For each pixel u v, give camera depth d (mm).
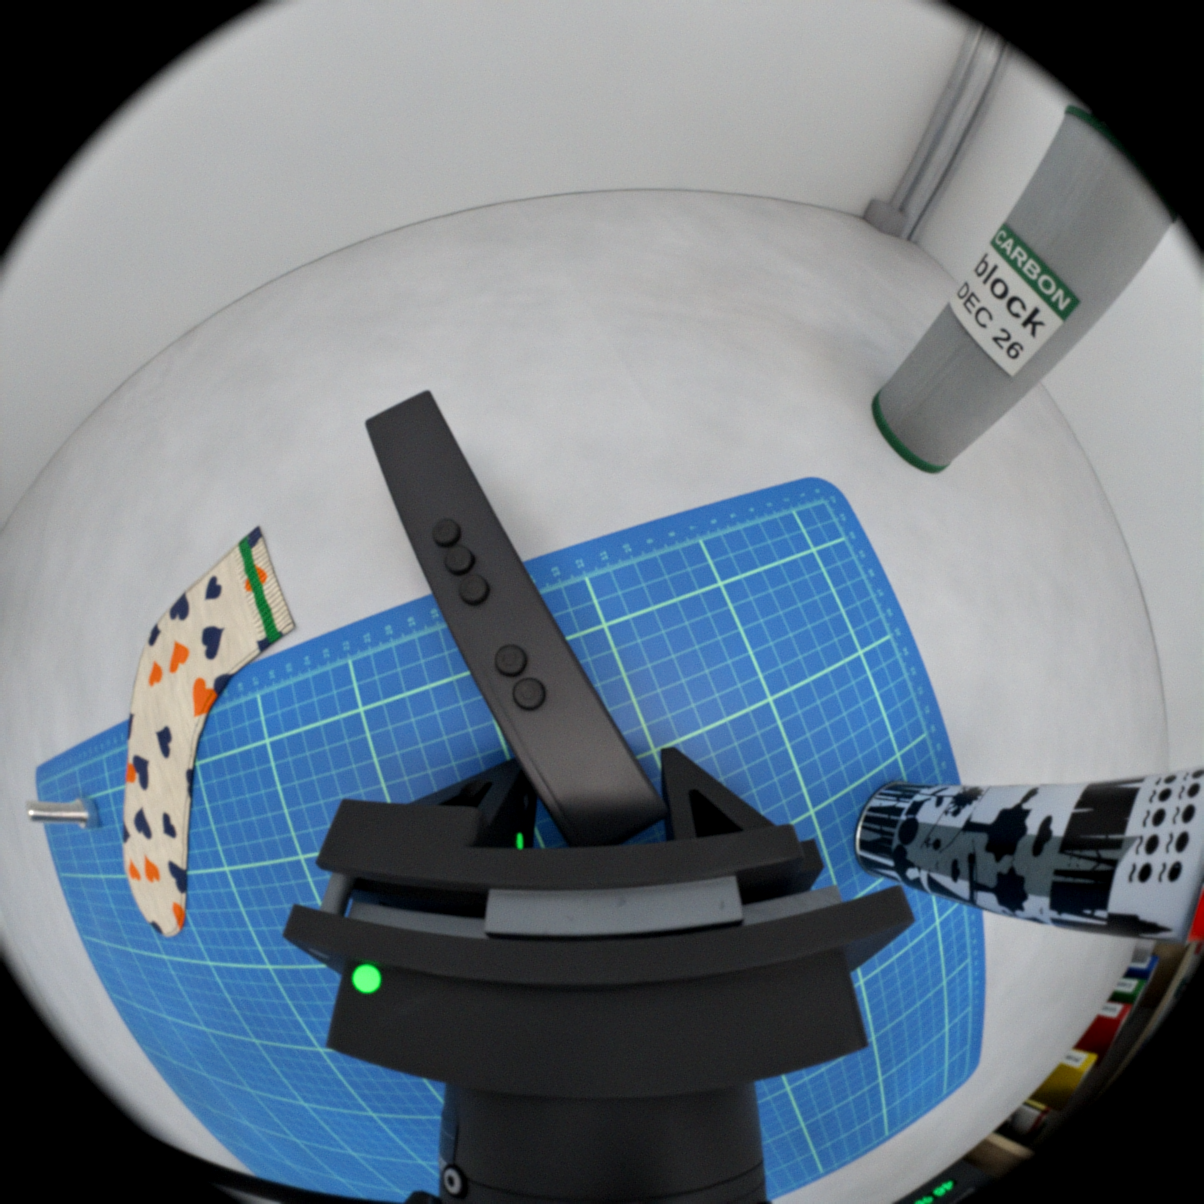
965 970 126
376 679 156
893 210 304
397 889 68
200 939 108
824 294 255
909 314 268
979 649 181
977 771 162
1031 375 117
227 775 137
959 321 131
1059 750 167
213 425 189
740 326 230
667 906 58
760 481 196
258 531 170
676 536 181
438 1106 98
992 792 96
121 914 96
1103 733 172
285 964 115
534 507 183
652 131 226
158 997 81
